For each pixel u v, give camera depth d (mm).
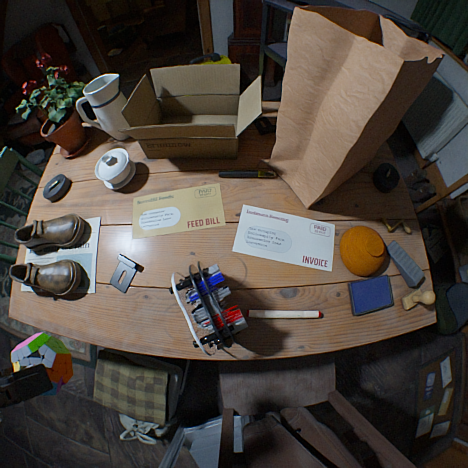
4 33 796
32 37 895
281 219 438
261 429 353
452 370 758
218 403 867
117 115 456
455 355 797
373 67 150
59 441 676
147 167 505
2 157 428
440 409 656
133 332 359
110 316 371
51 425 720
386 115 216
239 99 485
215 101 515
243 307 376
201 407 858
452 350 818
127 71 2077
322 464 185
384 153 510
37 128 1199
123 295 388
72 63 1450
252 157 503
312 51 199
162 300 384
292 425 357
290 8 563
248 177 481
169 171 497
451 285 732
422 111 1152
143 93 431
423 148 1240
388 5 895
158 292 390
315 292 380
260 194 463
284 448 267
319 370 552
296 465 210
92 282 395
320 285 385
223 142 443
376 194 457
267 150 511
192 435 685
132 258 417
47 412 759
